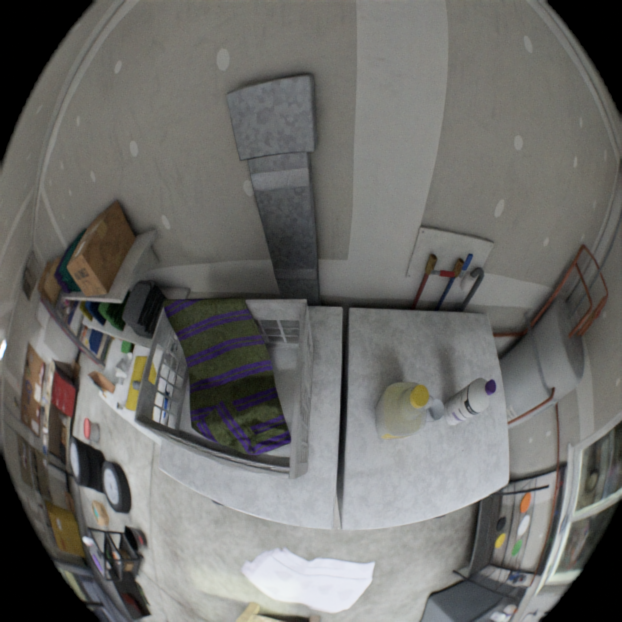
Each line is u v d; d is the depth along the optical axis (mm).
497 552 514
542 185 306
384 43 227
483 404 399
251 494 491
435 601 499
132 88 198
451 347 690
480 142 333
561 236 381
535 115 161
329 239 662
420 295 755
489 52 122
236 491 492
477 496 397
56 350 1280
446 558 894
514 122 232
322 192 542
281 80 281
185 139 398
